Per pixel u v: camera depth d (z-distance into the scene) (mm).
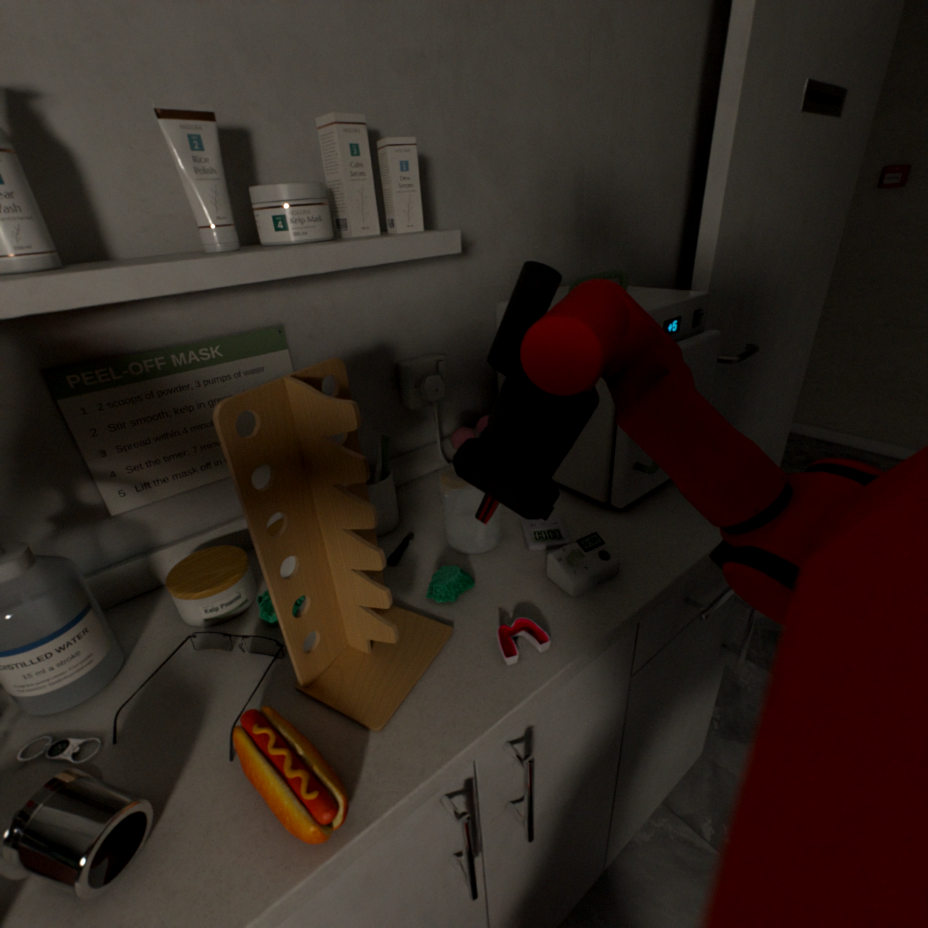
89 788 423
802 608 104
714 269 1071
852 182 1511
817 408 2911
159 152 603
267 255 530
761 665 1598
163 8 563
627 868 1144
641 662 778
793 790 69
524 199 962
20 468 622
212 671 610
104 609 723
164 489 730
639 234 1210
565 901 958
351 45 691
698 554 738
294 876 413
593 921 1065
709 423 400
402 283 862
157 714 562
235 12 603
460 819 504
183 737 534
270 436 459
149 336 659
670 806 1252
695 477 411
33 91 523
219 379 726
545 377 394
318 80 681
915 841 52
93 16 531
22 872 408
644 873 1133
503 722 527
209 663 622
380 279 834
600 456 821
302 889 411
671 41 1062
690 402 399
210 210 547
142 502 717
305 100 679
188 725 546
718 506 413
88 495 677
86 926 393
